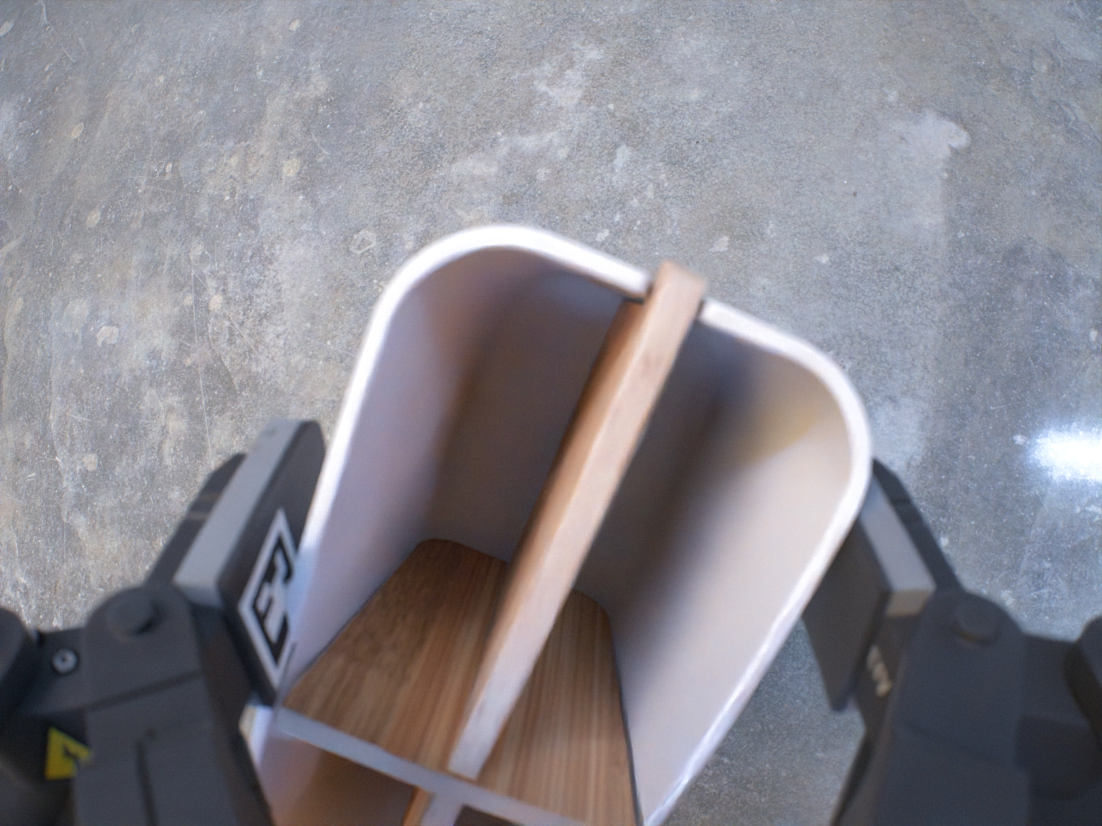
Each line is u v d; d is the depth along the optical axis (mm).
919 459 274
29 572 360
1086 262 271
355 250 350
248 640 78
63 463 368
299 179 368
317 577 92
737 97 323
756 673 87
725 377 133
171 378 360
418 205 347
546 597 85
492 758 99
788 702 266
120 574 345
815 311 295
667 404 145
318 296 349
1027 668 66
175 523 342
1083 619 244
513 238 76
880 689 73
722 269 308
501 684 89
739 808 261
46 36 466
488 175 342
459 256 78
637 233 320
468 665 118
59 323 390
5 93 463
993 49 300
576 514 82
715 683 94
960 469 269
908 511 90
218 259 369
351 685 102
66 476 366
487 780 94
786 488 96
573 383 146
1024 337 273
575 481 83
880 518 83
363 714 97
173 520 343
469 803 93
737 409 125
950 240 288
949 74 302
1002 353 274
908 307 287
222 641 75
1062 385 265
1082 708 60
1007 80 295
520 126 344
